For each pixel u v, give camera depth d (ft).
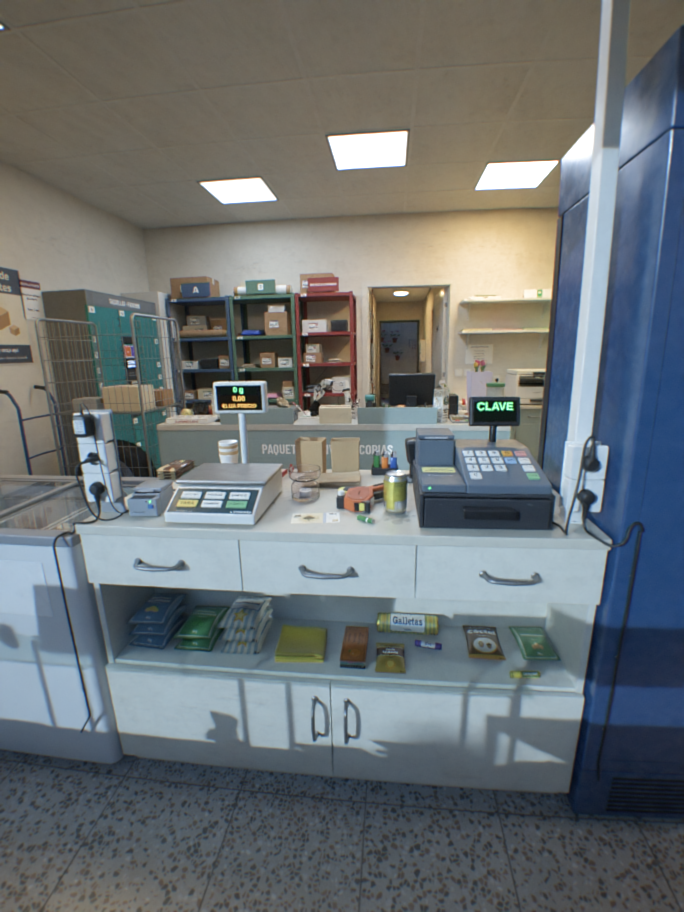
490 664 4.066
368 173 11.305
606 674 3.503
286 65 6.868
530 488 3.393
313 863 3.637
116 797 4.216
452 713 3.846
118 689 4.207
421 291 27.157
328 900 3.367
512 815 3.992
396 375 8.942
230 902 3.356
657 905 3.229
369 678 3.942
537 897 3.337
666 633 3.368
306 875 3.546
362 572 3.605
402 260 15.029
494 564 3.462
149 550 3.781
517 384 14.190
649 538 3.202
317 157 10.299
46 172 10.539
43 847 3.737
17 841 3.779
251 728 4.137
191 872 3.568
